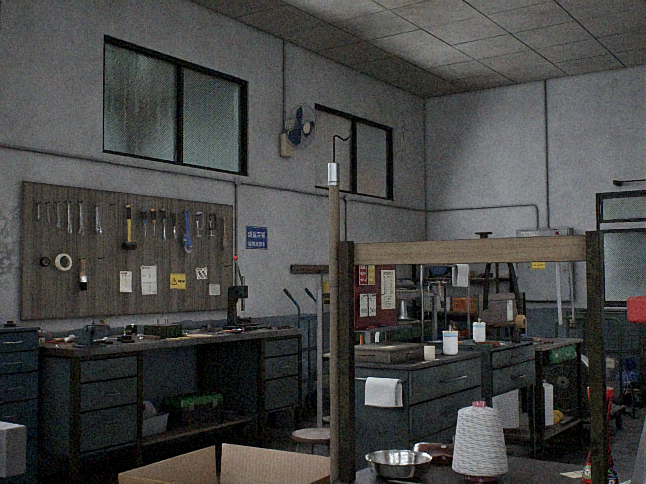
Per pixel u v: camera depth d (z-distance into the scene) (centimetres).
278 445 576.1
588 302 139.0
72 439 431.0
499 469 165.5
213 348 598.9
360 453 362.2
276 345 584.3
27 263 483.3
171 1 599.4
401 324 760.9
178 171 596.9
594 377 137.9
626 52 763.3
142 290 560.1
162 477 211.9
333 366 172.4
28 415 437.7
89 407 440.2
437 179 938.9
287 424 646.1
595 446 137.4
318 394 425.6
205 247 617.0
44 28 503.1
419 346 383.3
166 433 510.9
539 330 859.2
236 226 651.4
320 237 756.9
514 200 881.7
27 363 438.3
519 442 485.3
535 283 848.3
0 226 472.3
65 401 438.6
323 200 763.4
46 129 501.8
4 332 463.3
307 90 747.0
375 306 400.5
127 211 545.9
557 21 670.7
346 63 796.9
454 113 929.3
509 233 883.7
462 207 918.5
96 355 445.5
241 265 657.5
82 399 436.4
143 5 575.2
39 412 452.0
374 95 853.1
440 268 898.6
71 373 433.7
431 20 665.8
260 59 688.4
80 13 527.3
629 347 803.8
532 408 481.4
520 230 861.9
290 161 720.3
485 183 902.9
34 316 486.1
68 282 508.0
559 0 620.2
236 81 663.7
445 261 158.3
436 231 937.0
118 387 458.0
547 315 854.7
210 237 622.2
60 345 458.6
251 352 576.7
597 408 137.4
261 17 656.3
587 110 838.1
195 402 549.1
